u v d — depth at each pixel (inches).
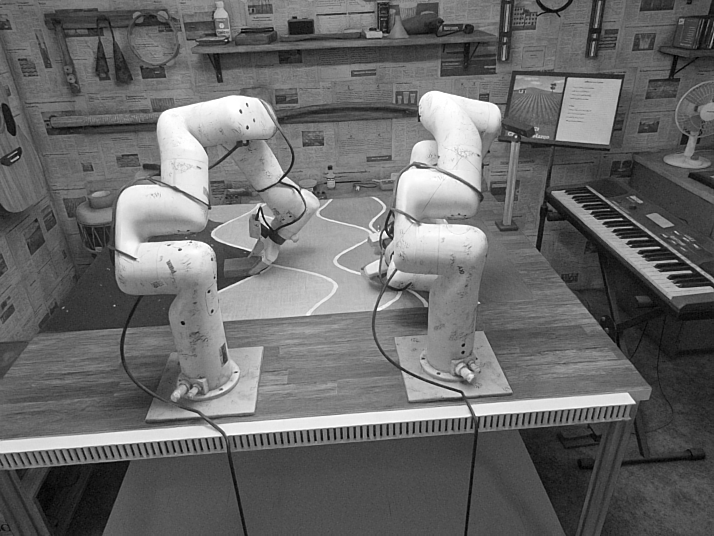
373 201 76.28
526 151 102.32
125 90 91.03
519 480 64.38
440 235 37.43
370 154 99.93
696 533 67.24
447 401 40.35
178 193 36.95
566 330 47.85
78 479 76.92
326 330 48.99
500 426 39.90
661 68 96.86
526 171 104.25
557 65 94.98
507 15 88.16
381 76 93.39
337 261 60.77
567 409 39.52
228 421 39.22
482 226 67.94
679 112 101.12
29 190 80.51
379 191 96.58
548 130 90.17
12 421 39.91
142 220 36.81
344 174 101.45
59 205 99.65
